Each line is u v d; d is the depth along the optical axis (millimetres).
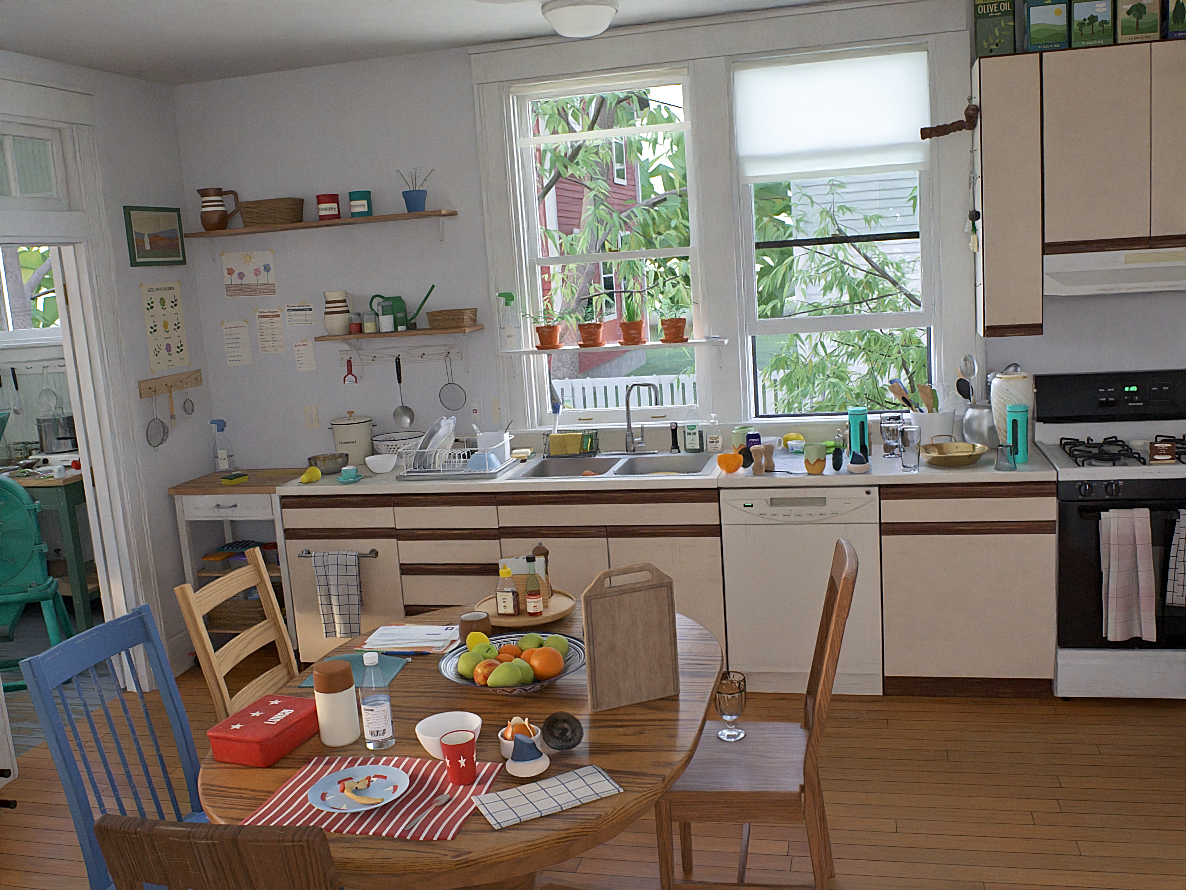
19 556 5051
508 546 4497
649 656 2534
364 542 4653
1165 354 4361
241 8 3841
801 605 4251
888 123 4470
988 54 4198
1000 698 4201
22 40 4020
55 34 3976
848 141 4521
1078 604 3976
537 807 2068
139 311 4919
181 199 5242
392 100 4937
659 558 4351
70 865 3429
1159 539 3866
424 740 2281
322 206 4954
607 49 4647
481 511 4497
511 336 4890
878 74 4444
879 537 4135
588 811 2053
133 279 4882
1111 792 3427
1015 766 3651
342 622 4650
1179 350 4345
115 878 1659
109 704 4789
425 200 4864
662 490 4317
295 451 5384
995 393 4173
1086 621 3980
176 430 5166
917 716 4100
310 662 4918
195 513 5048
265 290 5261
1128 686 3986
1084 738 3811
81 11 3690
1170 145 3926
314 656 4818
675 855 3266
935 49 4347
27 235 4227
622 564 4393
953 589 4095
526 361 5013
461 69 4835
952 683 4238
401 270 5077
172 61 4628
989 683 4203
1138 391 4318
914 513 4078
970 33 4316
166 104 5138
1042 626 4041
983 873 3045
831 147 4541
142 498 4870
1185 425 4310
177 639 5108
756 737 2978
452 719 2394
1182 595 3829
